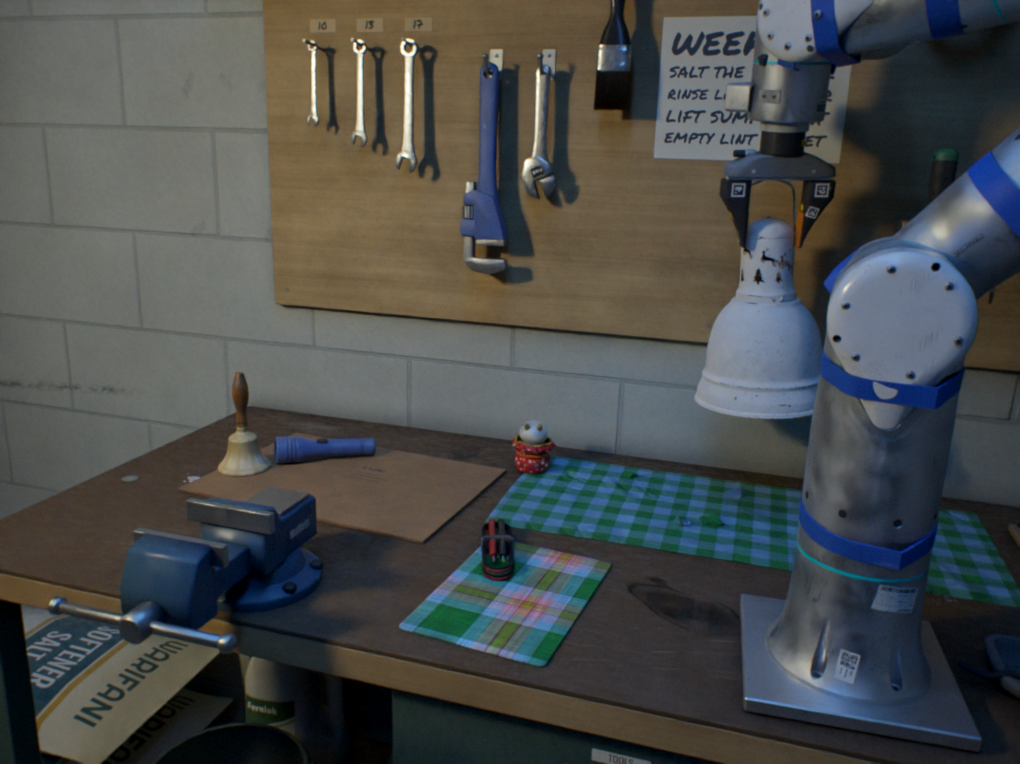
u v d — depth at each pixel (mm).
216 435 1515
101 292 1744
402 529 1150
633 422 1467
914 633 800
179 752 1390
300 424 1592
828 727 778
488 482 1326
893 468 745
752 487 1350
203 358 1706
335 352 1611
